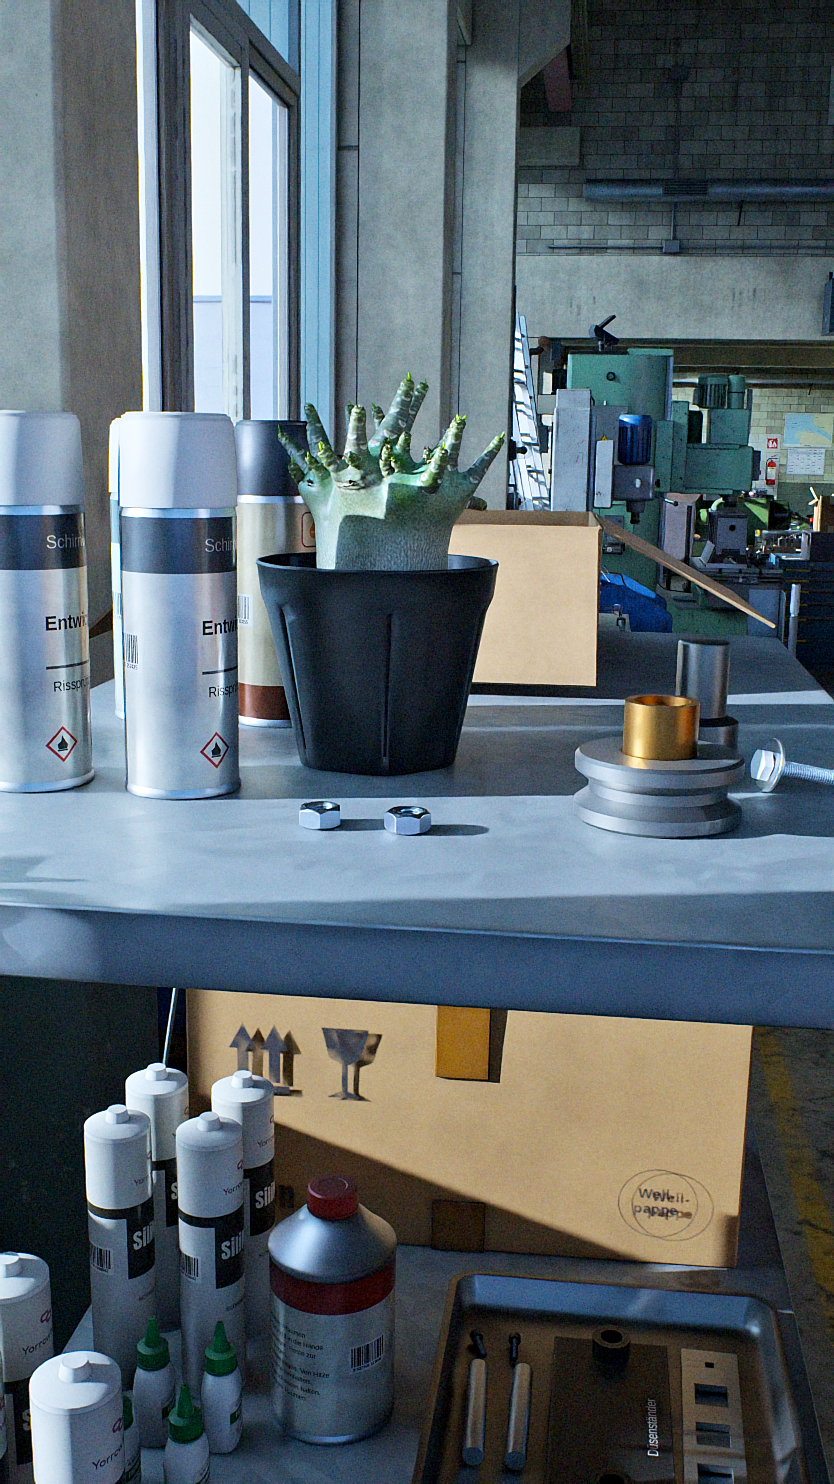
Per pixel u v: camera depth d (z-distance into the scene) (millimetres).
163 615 755
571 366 10625
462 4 8471
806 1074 4173
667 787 708
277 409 4920
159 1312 1139
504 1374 1096
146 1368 1000
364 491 822
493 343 9456
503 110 9145
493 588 852
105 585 1874
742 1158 1223
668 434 10610
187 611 756
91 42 1731
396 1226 1274
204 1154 1019
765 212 12810
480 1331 1132
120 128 1848
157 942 596
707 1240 1242
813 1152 3705
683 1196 1236
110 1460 756
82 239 1735
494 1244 1266
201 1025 1255
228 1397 995
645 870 661
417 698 828
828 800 800
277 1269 1007
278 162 4710
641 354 10558
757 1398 1071
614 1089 1222
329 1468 993
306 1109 1259
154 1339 1003
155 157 3356
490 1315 1172
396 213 5493
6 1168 1947
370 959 585
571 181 12976
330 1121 1259
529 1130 1238
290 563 908
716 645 849
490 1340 1138
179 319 3476
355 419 814
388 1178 1264
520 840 709
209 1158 1020
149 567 752
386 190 5480
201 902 605
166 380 3469
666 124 12767
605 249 13060
